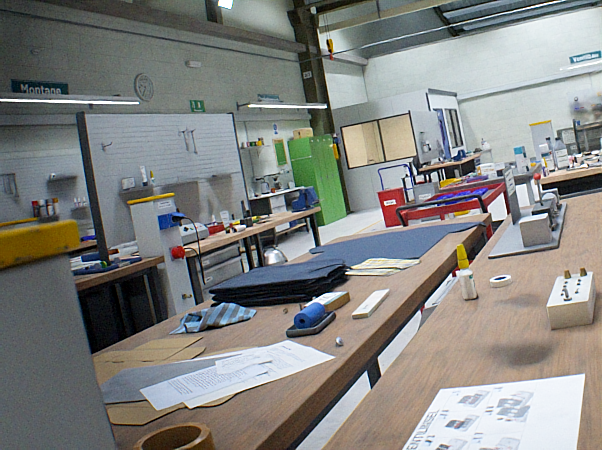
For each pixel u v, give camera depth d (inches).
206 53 405.56
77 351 14.02
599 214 82.71
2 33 240.47
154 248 134.01
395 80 703.45
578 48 665.52
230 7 422.76
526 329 41.55
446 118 618.91
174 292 133.82
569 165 176.57
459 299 53.24
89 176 149.20
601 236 67.90
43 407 12.46
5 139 233.04
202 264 148.65
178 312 133.35
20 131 242.08
